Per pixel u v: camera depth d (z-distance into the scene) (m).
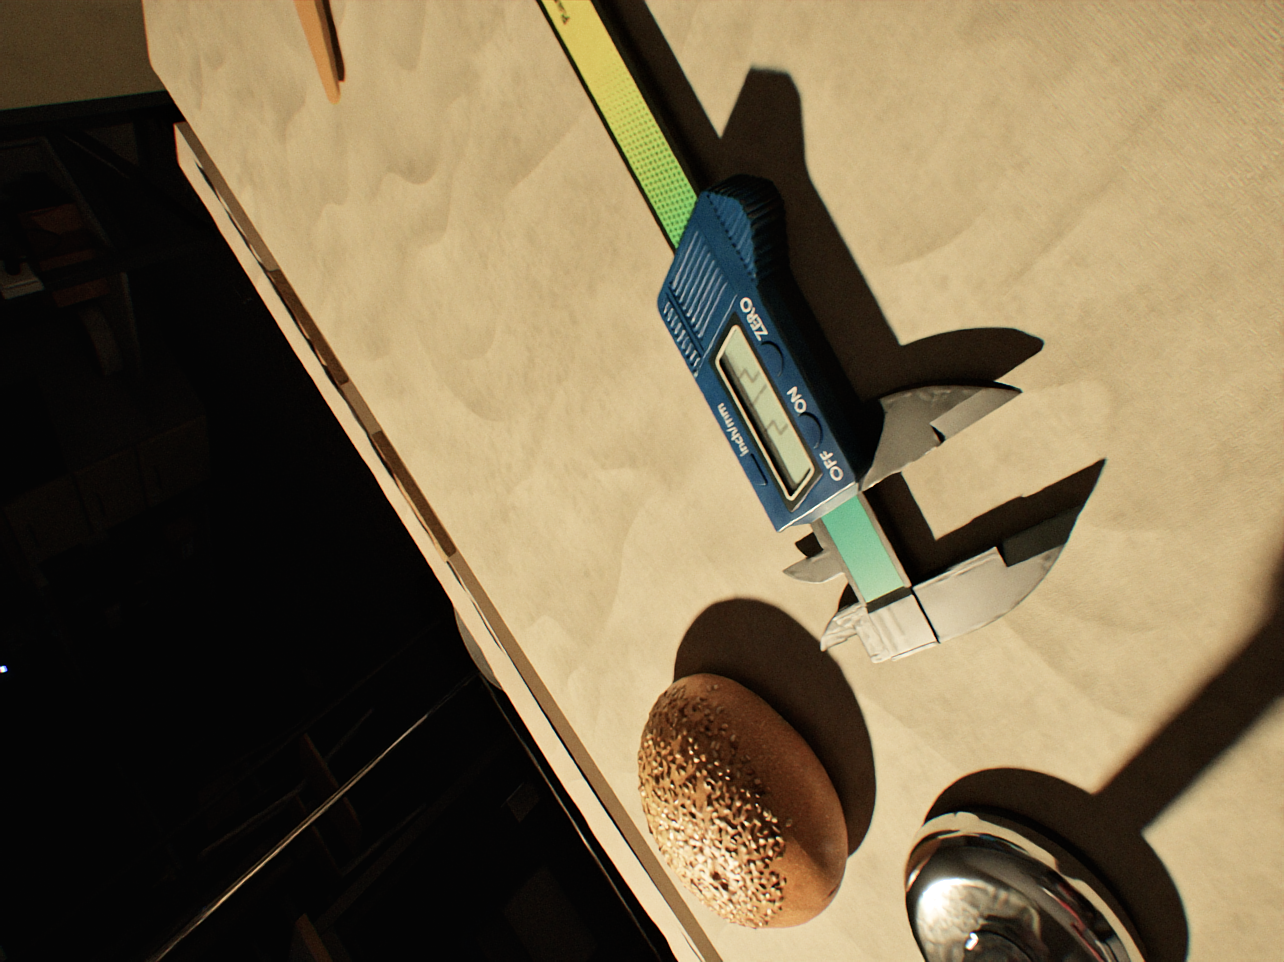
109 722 5.965
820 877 0.205
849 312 0.159
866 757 0.205
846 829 0.221
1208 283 0.116
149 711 6.122
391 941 5.222
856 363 0.163
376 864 2.017
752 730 0.207
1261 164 0.107
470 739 2.684
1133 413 0.129
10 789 5.519
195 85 0.340
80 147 2.661
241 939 5.948
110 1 1.842
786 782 0.201
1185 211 0.114
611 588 0.259
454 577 0.371
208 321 2.985
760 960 0.283
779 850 0.201
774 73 0.151
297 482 2.956
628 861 0.352
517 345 0.244
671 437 0.211
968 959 0.174
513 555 0.297
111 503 3.070
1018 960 0.171
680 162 0.166
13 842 5.875
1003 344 0.140
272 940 6.038
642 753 0.233
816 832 0.201
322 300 0.331
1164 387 0.125
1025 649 0.160
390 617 2.788
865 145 0.144
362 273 0.298
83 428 2.889
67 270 2.282
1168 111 0.111
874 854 0.217
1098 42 0.114
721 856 0.208
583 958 2.520
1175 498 0.130
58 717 6.076
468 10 0.203
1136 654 0.144
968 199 0.135
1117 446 0.133
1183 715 0.142
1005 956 0.171
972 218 0.136
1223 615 0.131
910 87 0.134
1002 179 0.130
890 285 0.151
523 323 0.238
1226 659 0.133
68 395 2.917
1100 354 0.129
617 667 0.275
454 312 0.262
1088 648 0.150
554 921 2.534
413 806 2.843
